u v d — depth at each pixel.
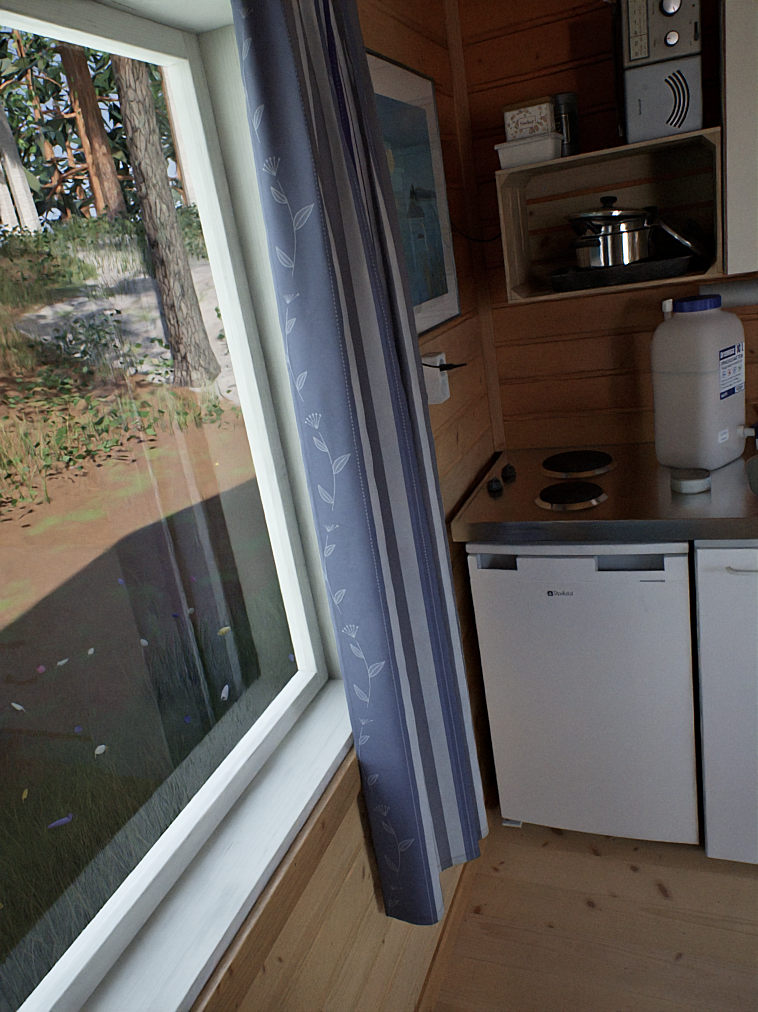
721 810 1.803
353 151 1.167
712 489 1.734
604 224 1.776
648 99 1.650
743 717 1.703
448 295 1.842
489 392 2.239
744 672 1.667
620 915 1.776
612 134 1.928
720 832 1.824
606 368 2.128
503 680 1.901
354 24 1.190
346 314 1.075
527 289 1.947
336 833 1.263
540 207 2.033
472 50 1.973
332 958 1.237
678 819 1.864
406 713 1.248
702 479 1.718
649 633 1.719
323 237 1.026
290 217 1.021
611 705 1.811
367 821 1.378
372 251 1.126
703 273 1.711
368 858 1.377
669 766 1.821
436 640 1.337
